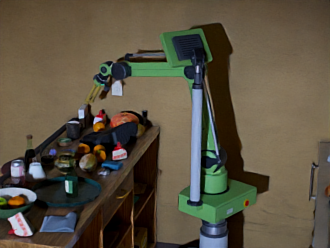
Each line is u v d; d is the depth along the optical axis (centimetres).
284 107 423.8
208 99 368.8
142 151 405.7
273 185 440.2
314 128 423.4
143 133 422.9
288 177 436.4
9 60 456.0
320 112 419.7
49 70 451.7
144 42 431.7
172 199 458.9
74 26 439.0
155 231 466.1
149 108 443.8
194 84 352.4
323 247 293.7
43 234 298.9
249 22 413.5
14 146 474.1
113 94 446.0
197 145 361.5
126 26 431.3
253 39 415.9
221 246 393.6
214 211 368.6
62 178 355.7
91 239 347.7
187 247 466.4
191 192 370.6
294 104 421.9
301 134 426.4
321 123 421.5
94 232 346.2
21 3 442.5
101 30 435.7
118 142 384.3
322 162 390.3
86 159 368.8
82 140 407.7
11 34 450.3
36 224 308.1
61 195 337.9
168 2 420.9
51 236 297.2
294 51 412.5
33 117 464.3
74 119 453.2
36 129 466.4
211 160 378.7
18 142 472.5
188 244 466.0
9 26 449.0
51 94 456.4
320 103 418.1
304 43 409.8
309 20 405.2
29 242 291.7
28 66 454.2
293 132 427.1
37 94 458.7
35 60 451.9
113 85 444.2
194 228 461.5
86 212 320.6
